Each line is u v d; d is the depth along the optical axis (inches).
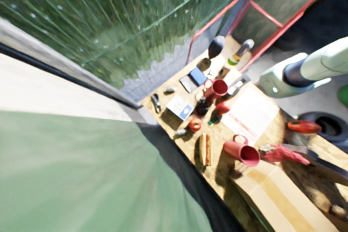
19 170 4.47
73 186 5.15
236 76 18.99
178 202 11.28
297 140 17.06
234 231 27.22
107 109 20.35
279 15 40.84
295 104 53.21
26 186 4.32
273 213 10.99
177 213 9.78
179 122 16.14
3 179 4.15
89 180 5.74
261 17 44.06
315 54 15.83
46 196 4.45
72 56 46.76
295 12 38.46
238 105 17.63
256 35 48.21
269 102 18.20
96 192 5.43
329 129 46.48
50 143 5.54
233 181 13.76
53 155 5.41
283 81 18.57
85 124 8.02
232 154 13.46
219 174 14.91
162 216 8.45
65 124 6.75
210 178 14.68
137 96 47.58
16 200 4.02
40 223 3.92
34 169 4.73
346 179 13.85
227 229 22.60
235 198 14.44
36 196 4.30
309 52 60.57
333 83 56.93
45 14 46.57
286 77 18.34
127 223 5.64
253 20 46.14
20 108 8.90
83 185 5.39
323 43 62.14
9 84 9.94
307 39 62.36
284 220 10.97
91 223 4.52
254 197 11.12
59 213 4.26
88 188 5.39
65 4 51.45
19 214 3.90
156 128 36.01
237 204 14.32
